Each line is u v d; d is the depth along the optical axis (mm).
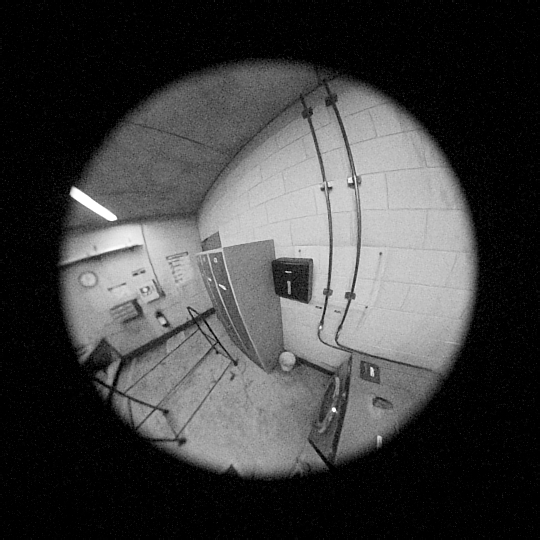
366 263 420
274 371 1077
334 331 668
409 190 169
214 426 377
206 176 909
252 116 321
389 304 359
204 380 891
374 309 429
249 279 627
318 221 535
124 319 782
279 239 764
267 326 840
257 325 725
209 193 1275
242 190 826
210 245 1751
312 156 382
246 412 562
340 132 229
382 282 375
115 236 743
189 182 894
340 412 221
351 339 573
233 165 776
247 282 616
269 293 815
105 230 588
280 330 1070
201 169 758
